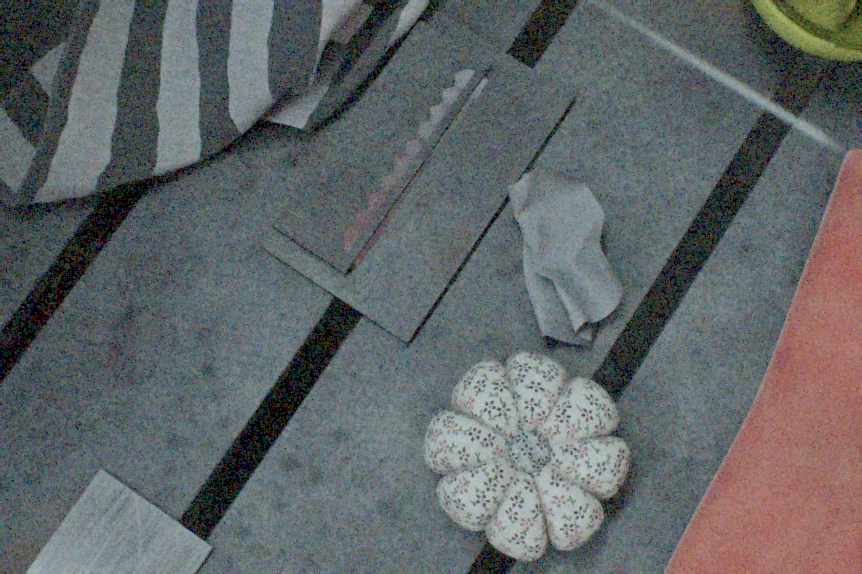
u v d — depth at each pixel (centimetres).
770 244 51.8
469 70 52.3
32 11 54.2
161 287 51.4
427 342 50.8
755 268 51.5
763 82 53.4
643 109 53.1
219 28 50.4
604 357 50.7
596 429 46.3
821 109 53.1
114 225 112.3
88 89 49.1
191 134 51.7
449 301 51.2
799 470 46.5
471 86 52.3
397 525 49.2
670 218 52.0
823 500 46.2
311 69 49.4
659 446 49.9
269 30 49.1
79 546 48.7
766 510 46.3
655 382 50.5
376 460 49.8
